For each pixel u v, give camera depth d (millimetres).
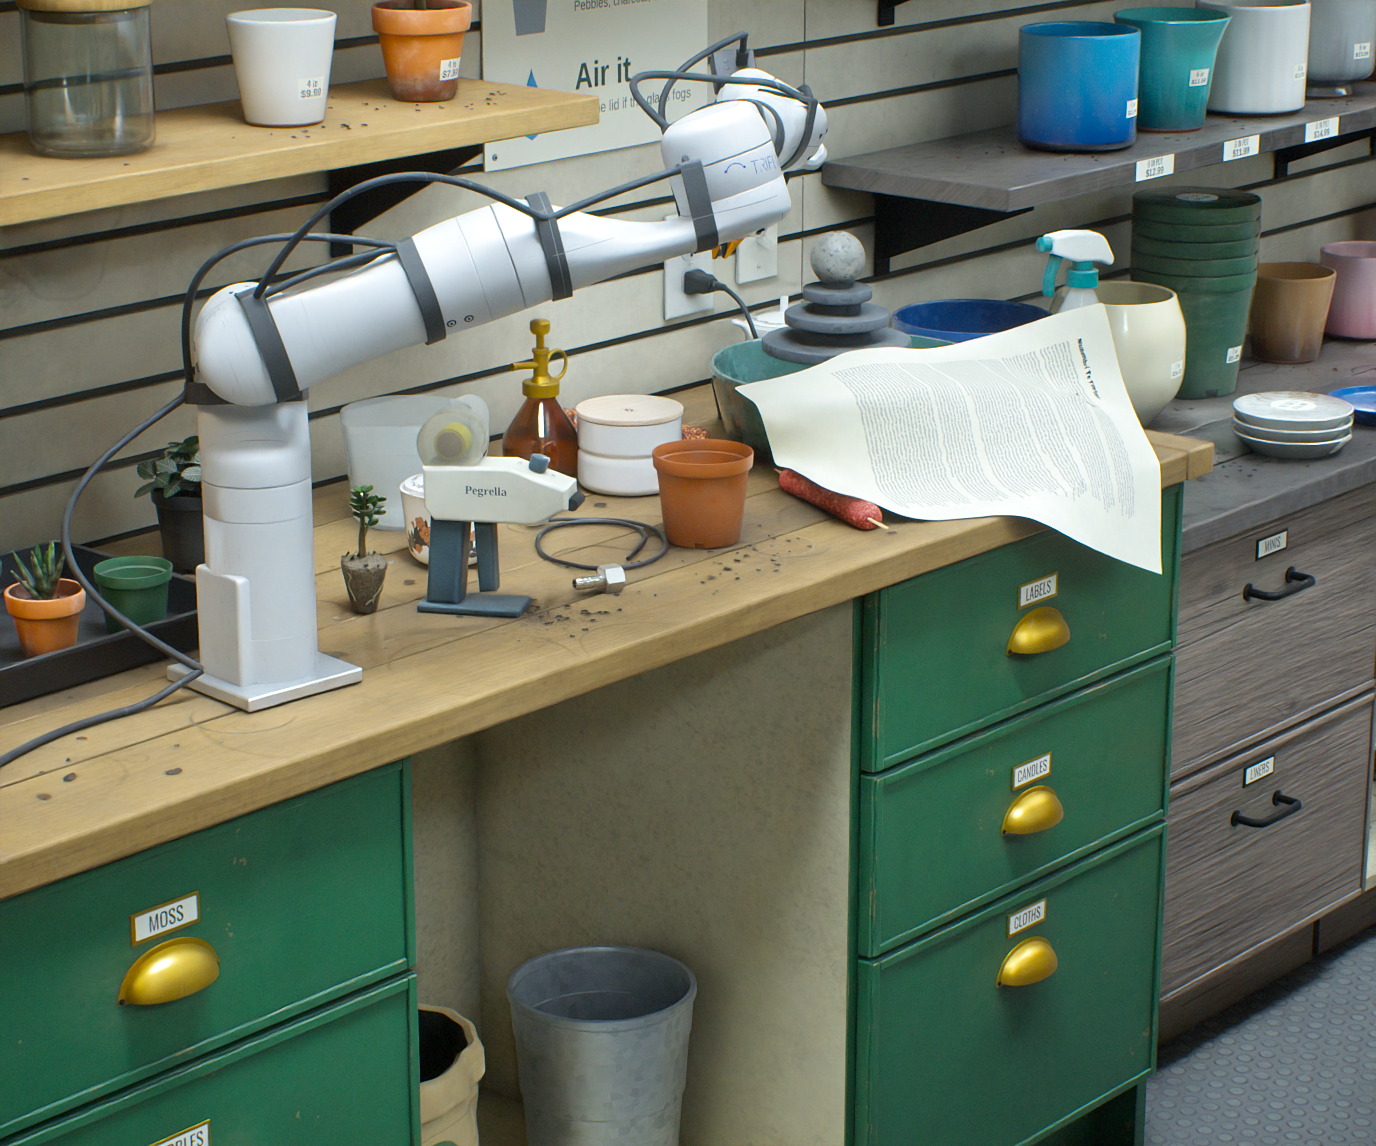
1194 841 3945
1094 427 3442
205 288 3217
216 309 2650
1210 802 3955
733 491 3149
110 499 3180
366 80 3309
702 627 2955
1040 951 3513
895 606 3215
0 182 2744
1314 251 4805
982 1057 3500
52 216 2734
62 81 3045
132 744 2636
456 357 3501
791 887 3341
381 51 3329
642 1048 3326
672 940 3479
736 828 3375
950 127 4078
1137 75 3953
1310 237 4789
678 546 3172
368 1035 2767
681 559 3131
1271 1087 4008
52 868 2434
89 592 2697
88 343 3121
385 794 2724
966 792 3375
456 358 3501
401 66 3150
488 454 3510
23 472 3093
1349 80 4357
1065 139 3933
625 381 3714
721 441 3212
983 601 3328
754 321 3767
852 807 3262
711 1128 3504
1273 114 4218
